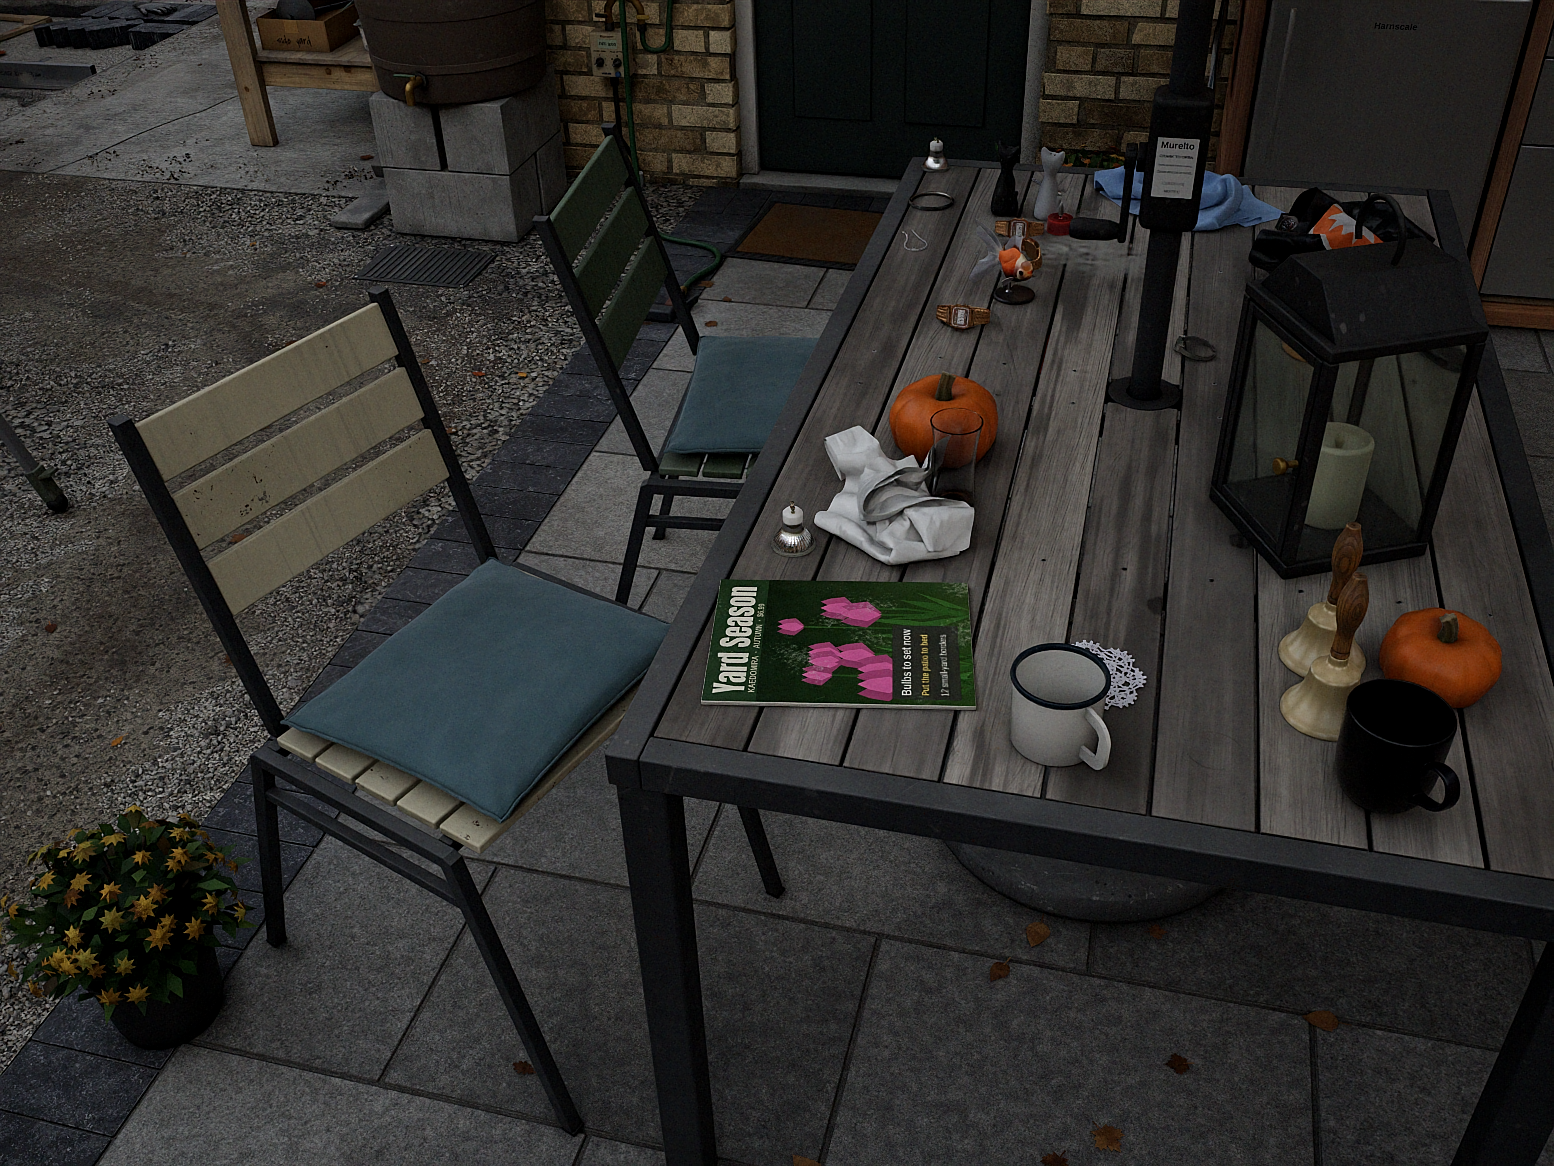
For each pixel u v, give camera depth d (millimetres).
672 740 1362
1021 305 2088
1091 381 1900
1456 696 1331
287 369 1807
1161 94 1634
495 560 2058
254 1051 1972
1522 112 3261
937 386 1734
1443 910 1198
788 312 3771
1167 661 1434
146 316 3864
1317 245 2078
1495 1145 1355
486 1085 1918
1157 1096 1875
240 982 2067
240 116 5198
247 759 2446
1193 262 2191
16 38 6420
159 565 2918
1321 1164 1792
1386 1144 1810
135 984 1810
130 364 3643
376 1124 1875
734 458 2318
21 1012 2037
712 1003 2014
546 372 3549
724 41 4239
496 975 1734
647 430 3299
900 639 1465
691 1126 1689
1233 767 1310
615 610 1927
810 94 4351
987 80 4199
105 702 2577
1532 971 2021
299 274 4058
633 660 1845
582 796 2351
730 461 2311
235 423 1755
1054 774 1309
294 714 1806
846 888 2176
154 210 4485
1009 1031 1962
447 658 1841
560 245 2121
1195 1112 1854
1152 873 1258
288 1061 1959
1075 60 4018
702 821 2298
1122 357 1951
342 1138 1860
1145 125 4073
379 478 1924
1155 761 1321
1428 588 1517
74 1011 2035
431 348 3666
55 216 4458
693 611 1522
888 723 1371
